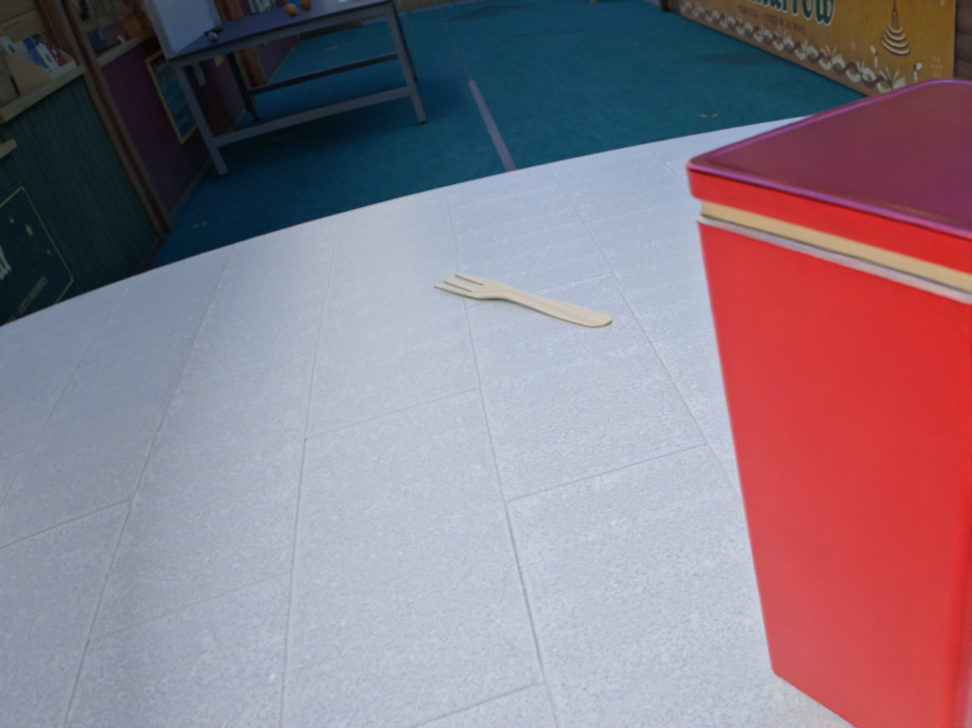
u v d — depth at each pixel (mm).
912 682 222
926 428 160
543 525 340
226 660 293
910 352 150
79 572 335
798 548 219
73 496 379
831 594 222
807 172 151
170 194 3678
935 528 176
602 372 428
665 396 408
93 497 377
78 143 2719
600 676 282
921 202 137
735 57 5230
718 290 175
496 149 3938
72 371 487
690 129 3951
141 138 3413
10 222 2138
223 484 376
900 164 152
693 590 310
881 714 245
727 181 152
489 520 344
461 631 299
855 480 185
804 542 215
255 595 318
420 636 298
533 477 365
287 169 4103
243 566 331
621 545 329
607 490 355
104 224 2865
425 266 550
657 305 482
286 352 471
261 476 378
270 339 487
